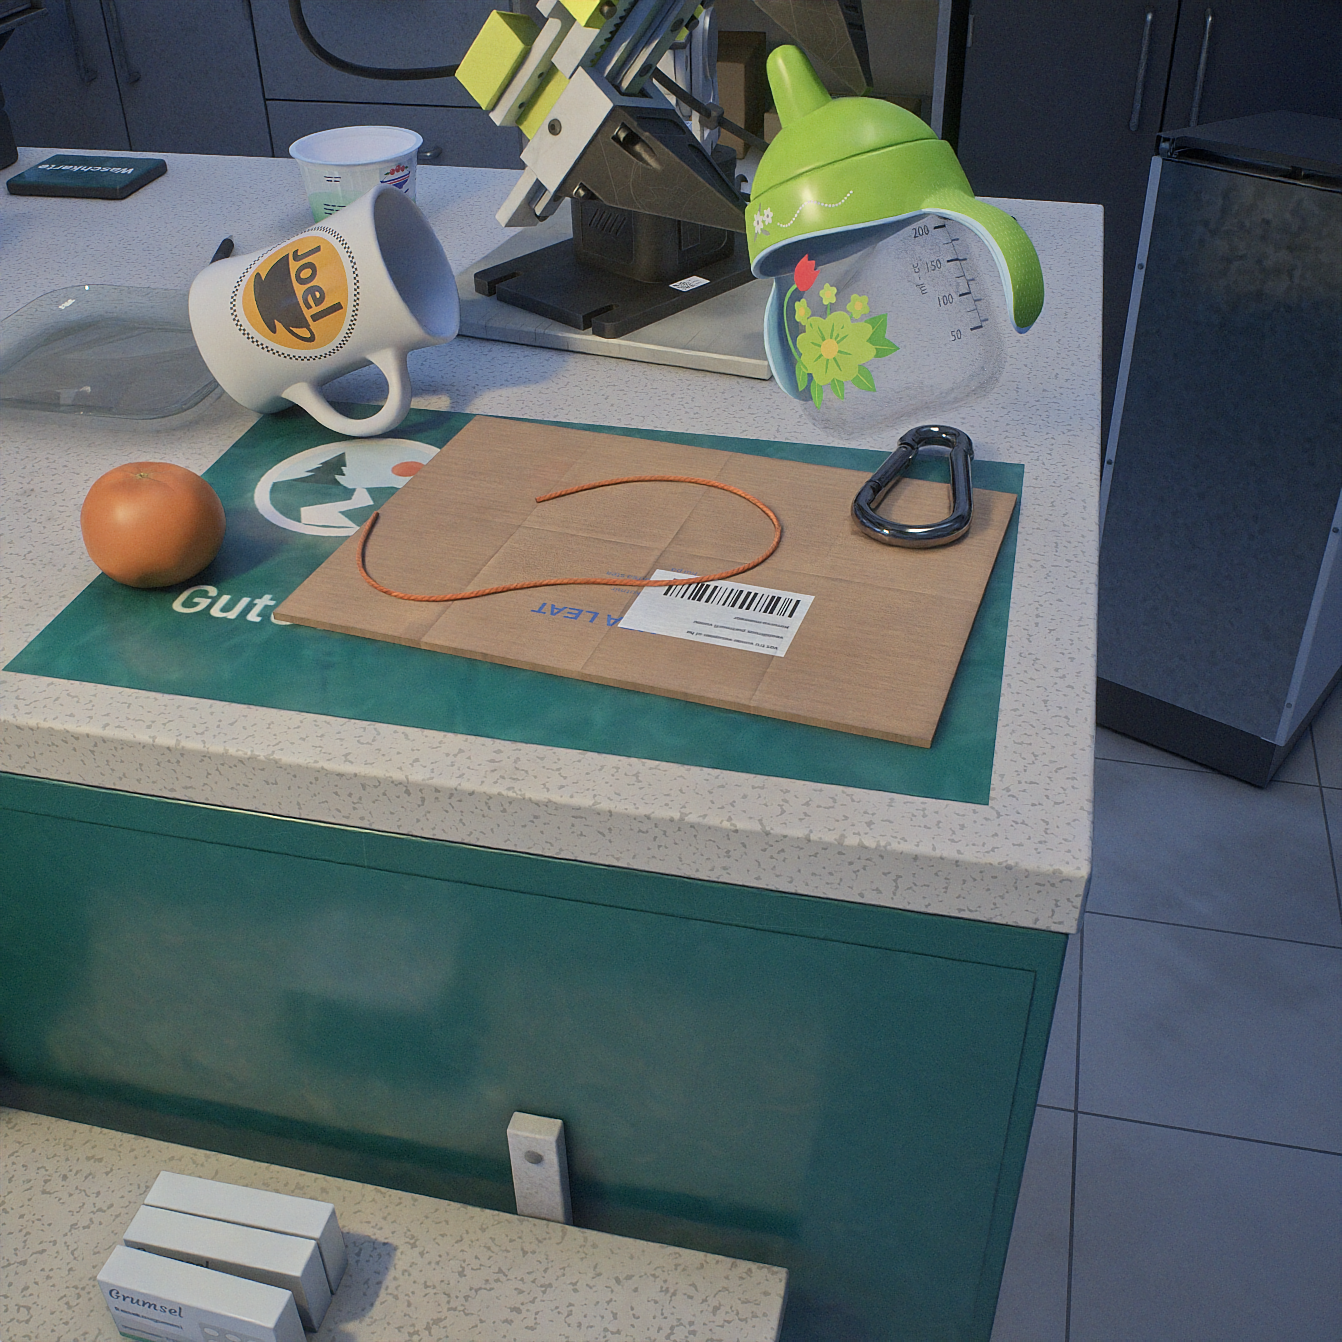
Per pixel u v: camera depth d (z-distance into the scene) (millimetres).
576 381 881
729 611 670
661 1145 680
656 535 725
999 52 2230
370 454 809
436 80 2440
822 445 809
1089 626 664
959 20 2421
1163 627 1920
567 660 641
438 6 2371
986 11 2202
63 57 2565
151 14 2486
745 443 812
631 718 614
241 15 2452
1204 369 1723
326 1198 722
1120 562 1914
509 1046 665
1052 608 676
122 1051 739
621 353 903
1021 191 2338
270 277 789
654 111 550
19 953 713
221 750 603
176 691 635
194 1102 750
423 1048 680
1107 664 2000
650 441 807
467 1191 737
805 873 566
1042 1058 593
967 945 568
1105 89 2224
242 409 859
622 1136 683
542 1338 661
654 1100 663
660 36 532
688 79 881
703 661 639
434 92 2452
